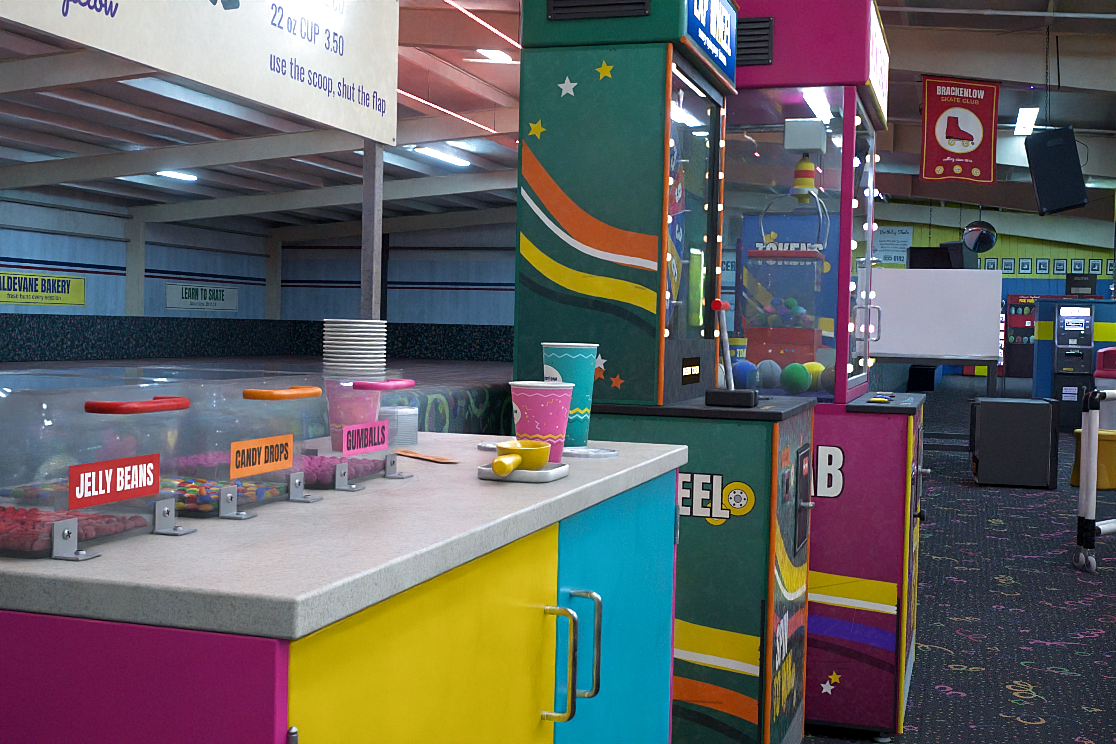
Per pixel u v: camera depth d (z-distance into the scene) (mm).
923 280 9780
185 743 917
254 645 899
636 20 2669
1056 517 7582
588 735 1661
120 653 931
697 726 2667
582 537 1605
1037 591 5357
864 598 3298
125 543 1084
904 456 3263
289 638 892
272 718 896
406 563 1061
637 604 1891
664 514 2043
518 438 1789
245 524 1199
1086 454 5896
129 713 930
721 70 3045
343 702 994
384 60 2195
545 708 1483
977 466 9488
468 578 1238
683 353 2886
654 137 2667
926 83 14160
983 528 7077
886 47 3871
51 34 1411
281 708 903
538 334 2749
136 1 1544
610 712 1763
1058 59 13642
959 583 5488
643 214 2677
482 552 1229
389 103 2219
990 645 4400
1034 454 8938
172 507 1155
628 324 2691
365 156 2213
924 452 11564
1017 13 12484
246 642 901
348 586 962
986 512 7723
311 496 1365
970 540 6650
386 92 2206
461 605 1223
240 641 902
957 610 4948
